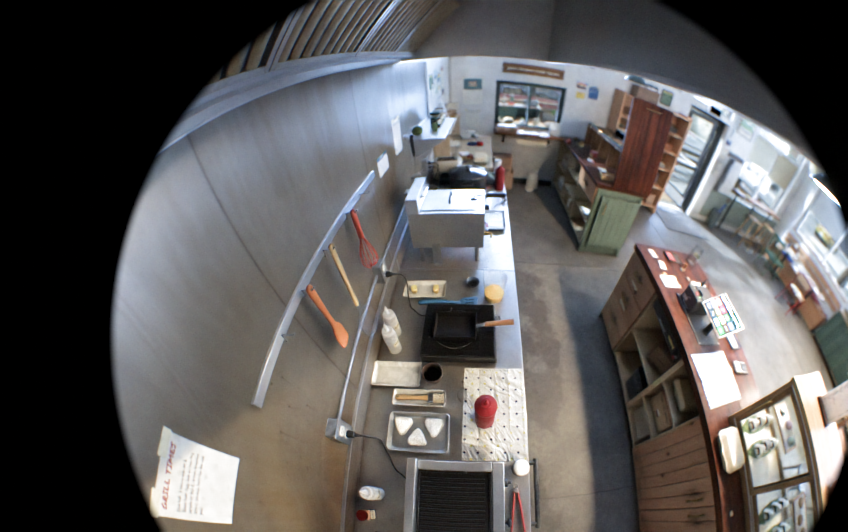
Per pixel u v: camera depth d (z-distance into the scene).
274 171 0.405
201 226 0.248
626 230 2.654
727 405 1.057
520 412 1.072
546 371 2.174
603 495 1.638
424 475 0.826
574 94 2.596
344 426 0.776
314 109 0.463
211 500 0.243
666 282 1.522
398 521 0.817
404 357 1.188
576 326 2.429
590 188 2.453
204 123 0.171
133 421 0.125
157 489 0.137
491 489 0.803
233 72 0.129
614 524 1.512
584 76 2.331
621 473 1.721
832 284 2.149
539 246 3.033
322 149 0.568
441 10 0.561
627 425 1.927
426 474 0.828
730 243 3.788
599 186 2.278
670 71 0.247
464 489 0.804
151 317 0.171
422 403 1.069
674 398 1.401
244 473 0.351
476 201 1.301
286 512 0.454
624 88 2.361
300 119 0.425
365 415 1.022
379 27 0.376
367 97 0.729
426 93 1.547
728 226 4.014
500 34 0.799
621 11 0.268
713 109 2.123
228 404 0.341
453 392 1.110
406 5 0.355
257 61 0.155
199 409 0.266
